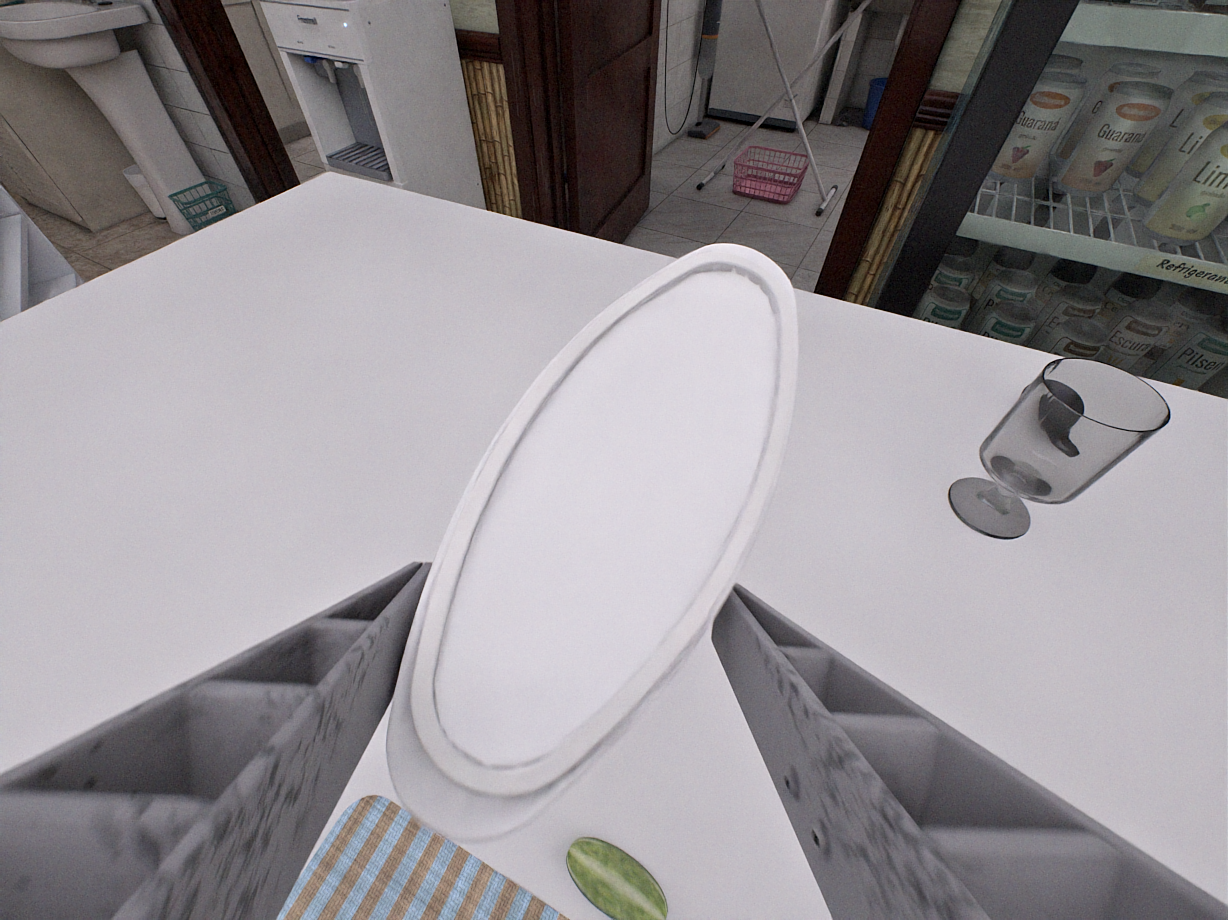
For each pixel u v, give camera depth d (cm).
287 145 320.7
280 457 44.1
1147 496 40.8
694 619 8.1
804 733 6.1
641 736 29.8
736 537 8.7
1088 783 28.1
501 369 51.6
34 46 176.2
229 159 229.2
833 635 33.6
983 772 5.4
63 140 224.4
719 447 9.7
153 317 58.1
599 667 7.9
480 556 8.3
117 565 37.3
